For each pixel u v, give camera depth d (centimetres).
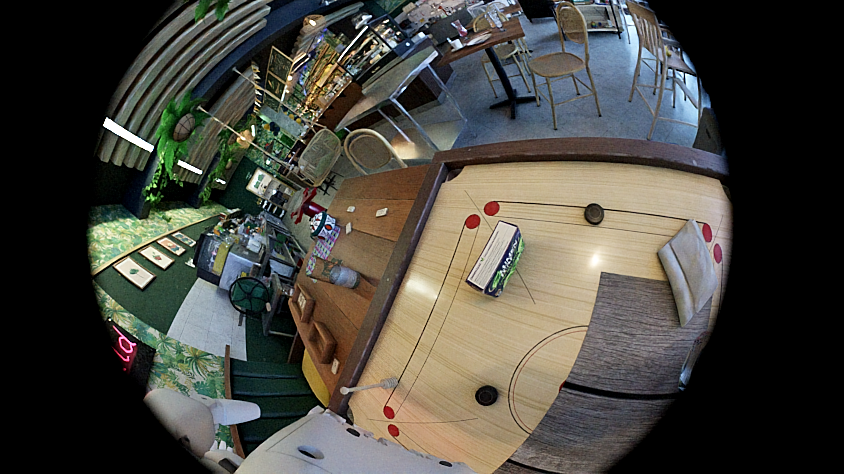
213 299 102.0
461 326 24.1
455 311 25.9
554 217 22.1
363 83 236.9
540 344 16.1
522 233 24.6
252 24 99.8
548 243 21.4
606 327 11.4
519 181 28.4
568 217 20.6
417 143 177.2
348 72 220.4
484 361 19.4
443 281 29.8
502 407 14.1
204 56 66.3
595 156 18.9
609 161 17.6
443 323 26.1
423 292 31.2
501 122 144.9
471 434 13.5
